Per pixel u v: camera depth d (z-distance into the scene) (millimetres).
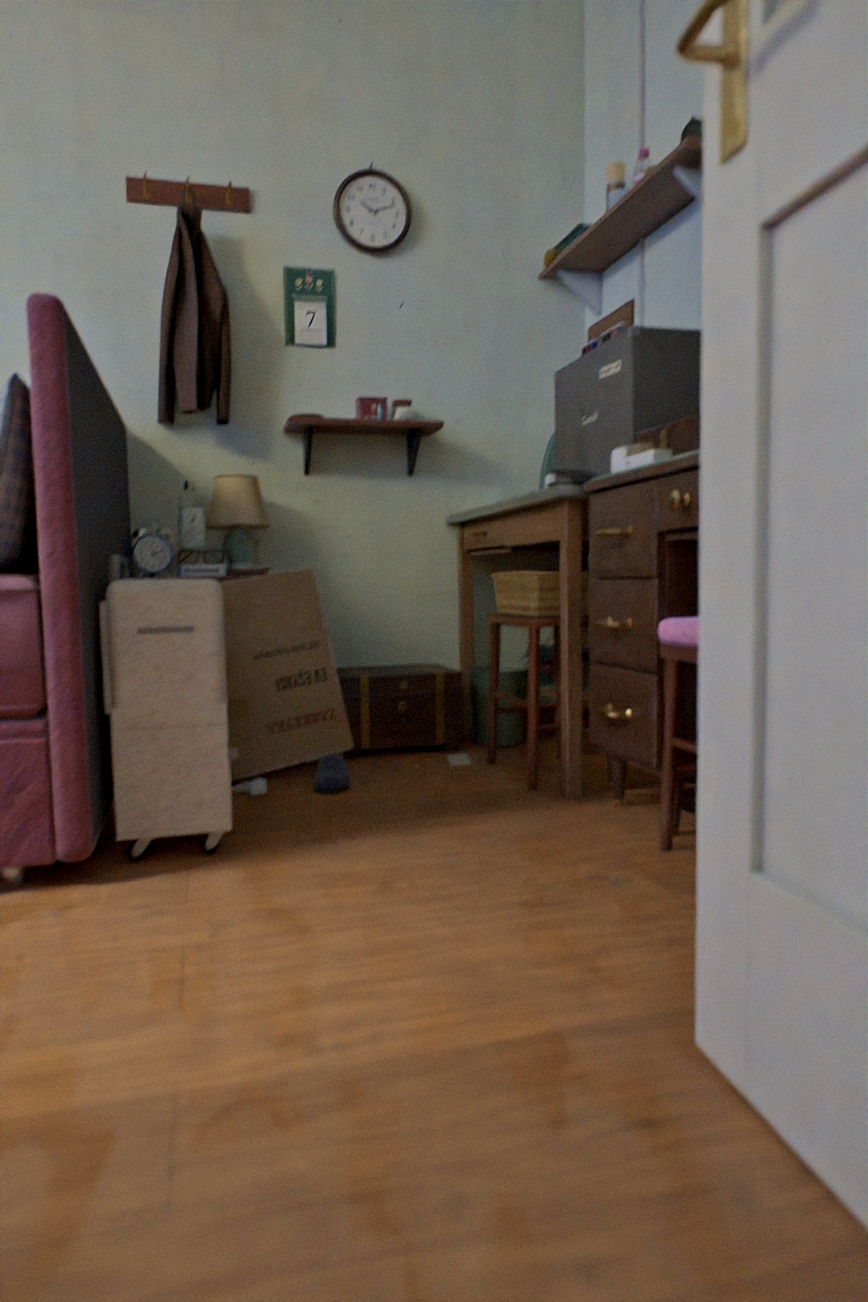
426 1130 852
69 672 1511
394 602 2932
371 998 1123
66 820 1529
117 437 2338
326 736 2427
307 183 2752
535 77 2914
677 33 2391
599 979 1164
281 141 2722
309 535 2841
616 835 1809
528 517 2307
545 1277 671
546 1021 1057
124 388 2662
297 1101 903
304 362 2794
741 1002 884
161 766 1652
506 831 1852
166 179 2646
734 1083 903
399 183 2826
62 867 1667
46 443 1473
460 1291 659
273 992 1144
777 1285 659
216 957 1254
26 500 1590
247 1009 1100
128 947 1294
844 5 681
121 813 1640
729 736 889
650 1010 1079
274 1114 882
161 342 2588
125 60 2591
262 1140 841
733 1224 722
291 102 2721
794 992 792
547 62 2921
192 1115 883
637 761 1858
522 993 1129
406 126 2818
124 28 2583
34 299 1453
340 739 2443
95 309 2623
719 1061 932
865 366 691
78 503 1554
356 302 2821
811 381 760
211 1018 1078
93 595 1710
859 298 695
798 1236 707
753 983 860
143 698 1634
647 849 1713
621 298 2764
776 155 776
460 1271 678
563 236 2983
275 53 2697
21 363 2583
